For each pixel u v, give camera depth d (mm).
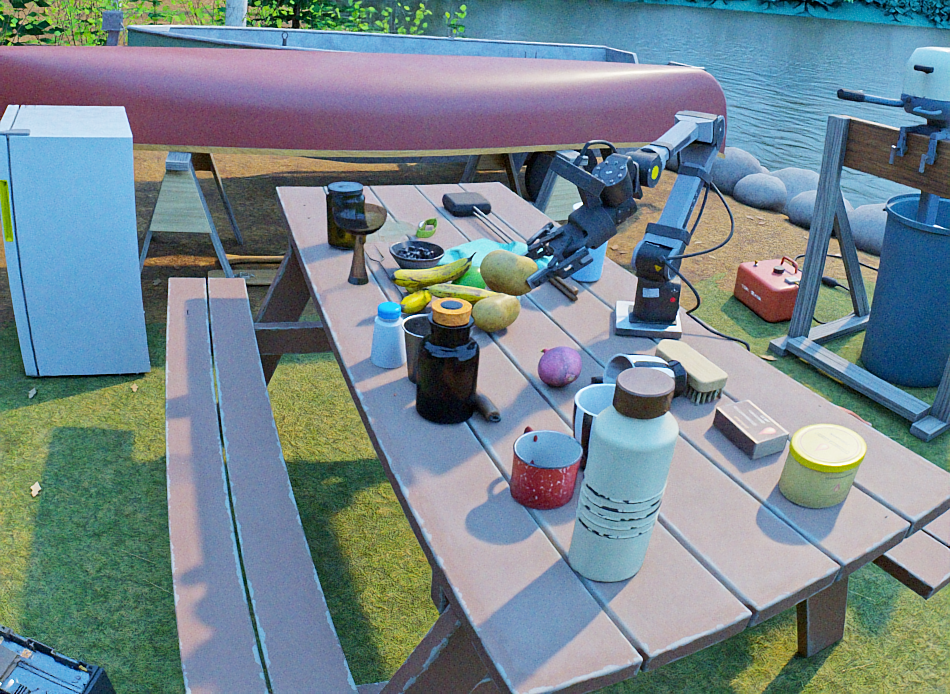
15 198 1897
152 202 3928
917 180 2210
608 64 3676
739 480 841
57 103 2626
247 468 1198
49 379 1956
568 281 1594
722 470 875
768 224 4298
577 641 553
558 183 3180
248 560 934
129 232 2090
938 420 1882
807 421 977
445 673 677
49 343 1958
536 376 1158
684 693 978
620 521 639
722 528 736
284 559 953
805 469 766
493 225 1885
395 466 876
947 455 1718
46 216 1950
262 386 1520
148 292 2783
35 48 2727
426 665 665
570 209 3218
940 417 1881
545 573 669
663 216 1396
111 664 901
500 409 1048
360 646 1125
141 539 1340
